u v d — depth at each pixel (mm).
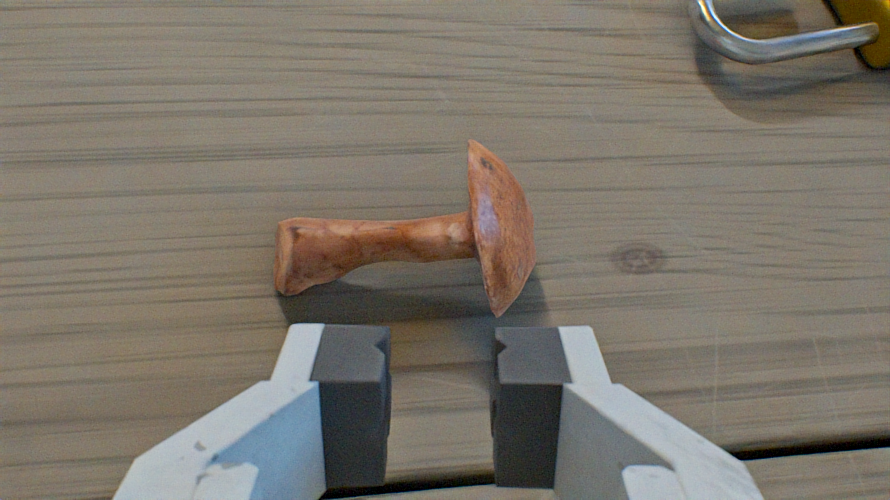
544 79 202
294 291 161
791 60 214
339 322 168
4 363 157
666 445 85
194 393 158
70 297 164
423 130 191
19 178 174
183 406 157
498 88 199
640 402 93
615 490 92
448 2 210
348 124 190
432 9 208
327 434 101
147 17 197
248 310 167
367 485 105
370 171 185
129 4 198
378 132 190
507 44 206
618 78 205
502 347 107
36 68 187
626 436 88
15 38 190
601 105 200
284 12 202
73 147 179
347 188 182
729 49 200
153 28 196
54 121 181
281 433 92
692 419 167
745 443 167
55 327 161
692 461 82
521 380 98
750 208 192
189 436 85
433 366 166
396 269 175
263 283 170
